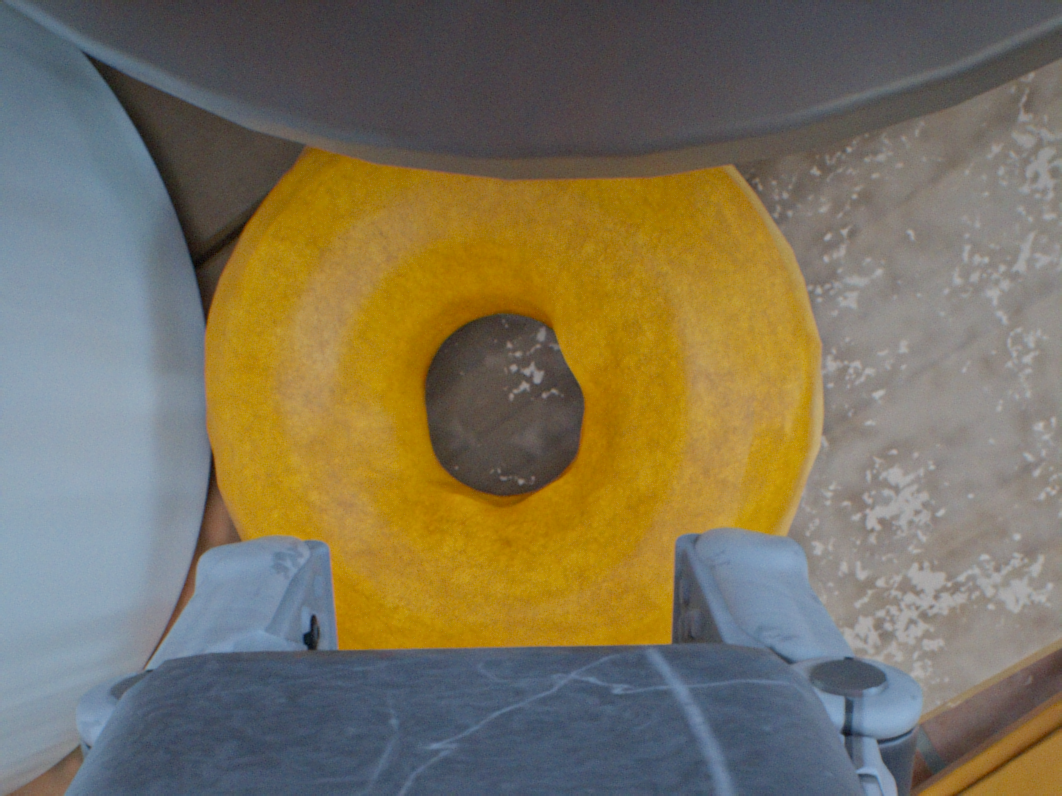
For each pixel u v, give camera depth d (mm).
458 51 124
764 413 200
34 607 204
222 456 223
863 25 116
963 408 226
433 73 125
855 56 117
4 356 183
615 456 206
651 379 201
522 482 244
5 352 183
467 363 243
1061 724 870
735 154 127
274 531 220
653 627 211
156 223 230
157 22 130
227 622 122
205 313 252
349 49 126
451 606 214
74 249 202
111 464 213
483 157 126
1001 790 870
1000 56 115
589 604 209
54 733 242
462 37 124
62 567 207
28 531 195
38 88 208
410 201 203
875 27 116
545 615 211
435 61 125
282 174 243
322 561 142
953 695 236
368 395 216
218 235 249
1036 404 224
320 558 141
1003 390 224
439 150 127
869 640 236
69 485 203
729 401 199
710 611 126
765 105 119
